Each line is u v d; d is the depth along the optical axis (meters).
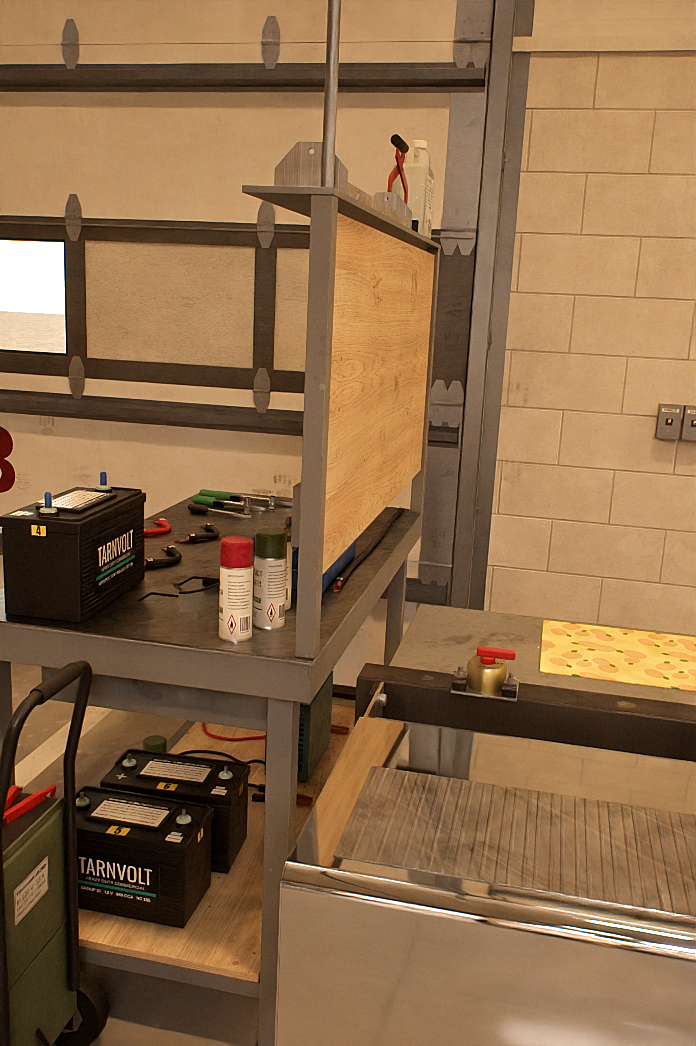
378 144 3.282
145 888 2.056
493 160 3.161
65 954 1.846
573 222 3.243
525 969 1.012
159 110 3.426
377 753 1.340
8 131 3.569
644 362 3.291
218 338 3.567
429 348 2.893
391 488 2.464
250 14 3.285
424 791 1.237
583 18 3.101
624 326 3.279
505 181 3.260
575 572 3.504
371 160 3.299
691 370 3.262
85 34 3.427
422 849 1.105
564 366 3.353
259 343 3.530
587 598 3.515
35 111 3.529
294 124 3.331
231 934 2.051
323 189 1.548
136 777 2.286
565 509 3.461
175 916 2.057
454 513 3.505
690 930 0.986
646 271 3.225
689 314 3.225
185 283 3.549
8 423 3.835
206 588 1.973
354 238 1.775
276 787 1.821
